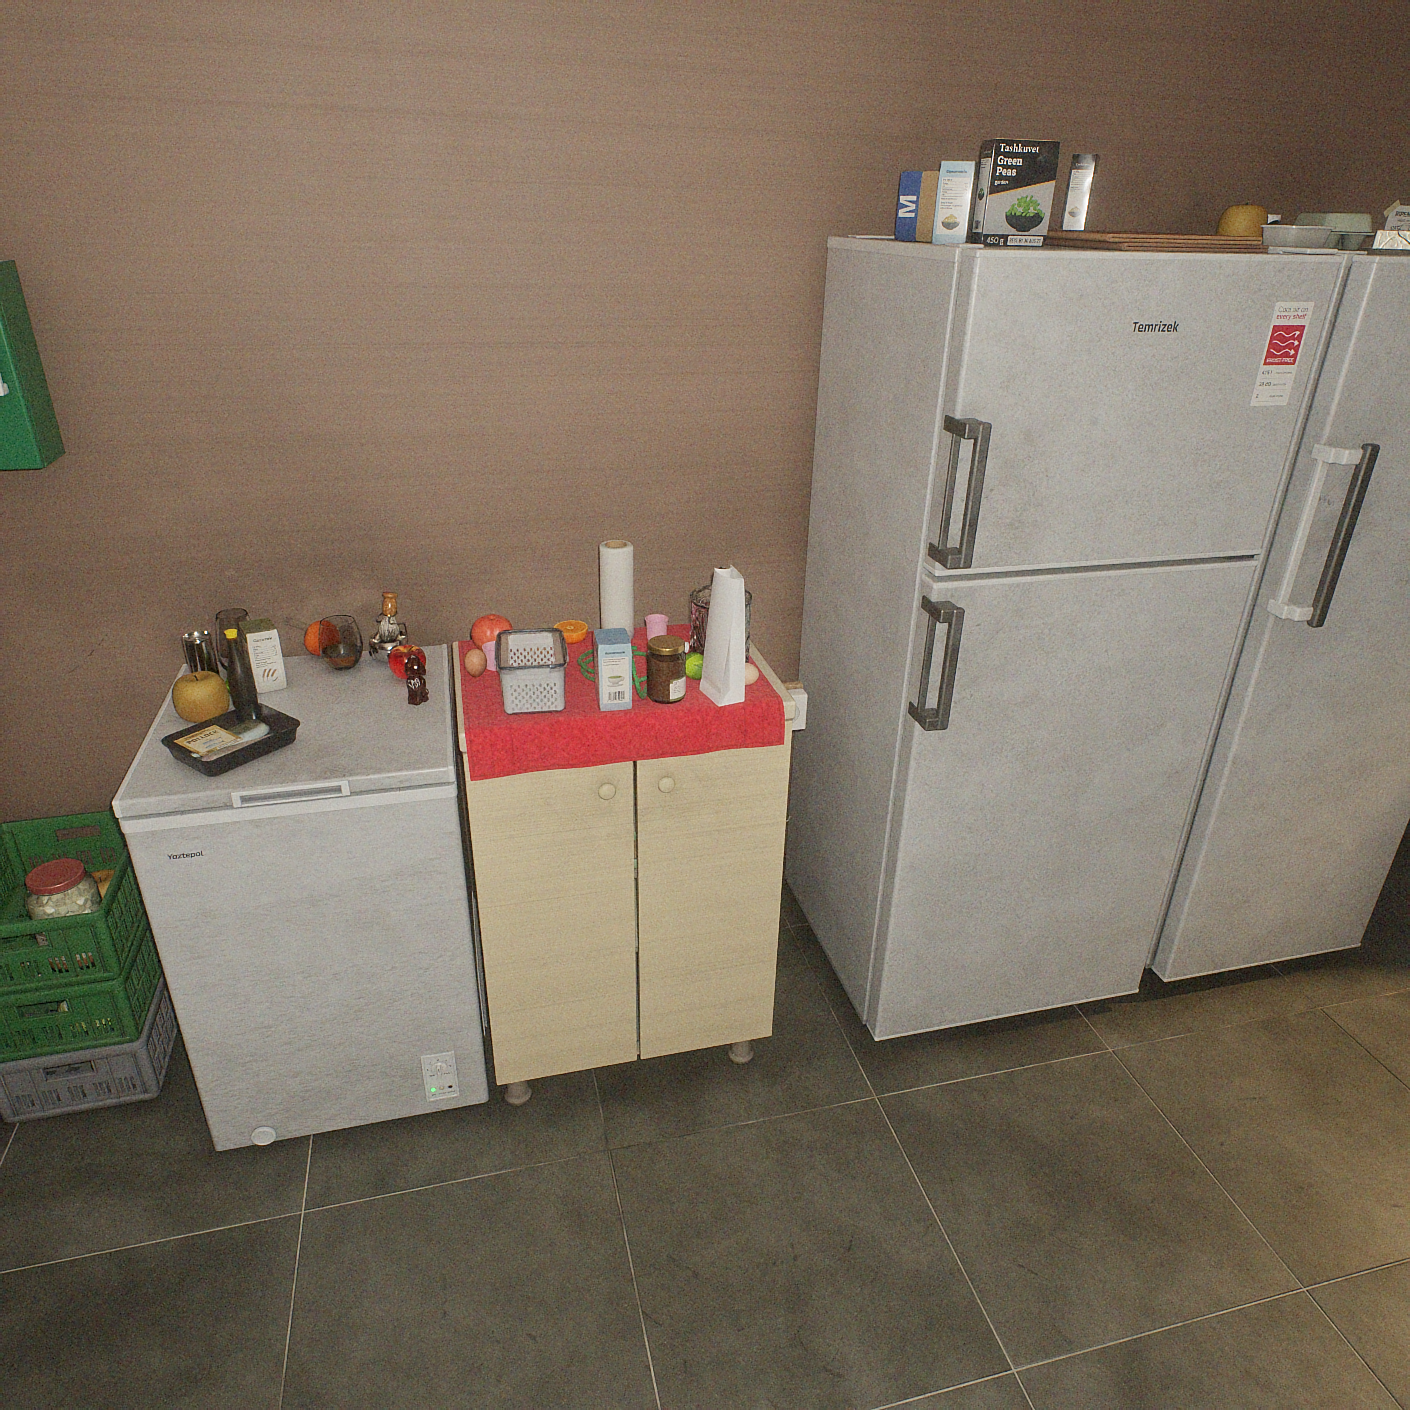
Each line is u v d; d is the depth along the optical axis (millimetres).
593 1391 1652
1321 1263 1885
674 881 1986
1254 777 2235
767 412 2291
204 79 1767
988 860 2125
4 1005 1964
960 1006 2306
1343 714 2219
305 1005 1928
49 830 2229
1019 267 1575
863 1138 2115
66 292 1853
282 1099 2014
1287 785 2274
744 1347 1721
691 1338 1733
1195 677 2046
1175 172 2287
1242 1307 1807
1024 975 2316
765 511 2397
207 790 1689
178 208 1840
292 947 1864
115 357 1918
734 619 1787
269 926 1832
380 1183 1991
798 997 2489
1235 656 2153
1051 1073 2287
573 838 1881
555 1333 1735
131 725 2236
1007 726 1977
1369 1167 2080
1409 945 2724
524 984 2004
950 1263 1868
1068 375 1678
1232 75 2223
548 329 2094
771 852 2017
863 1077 2264
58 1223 1898
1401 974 2618
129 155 1788
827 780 2433
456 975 1989
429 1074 2080
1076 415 1715
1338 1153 2109
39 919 1911
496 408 2137
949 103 2099
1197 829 2311
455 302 2026
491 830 1828
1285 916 2482
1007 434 1697
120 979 2011
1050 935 2278
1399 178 2436
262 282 1925
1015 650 1901
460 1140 2087
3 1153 2034
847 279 2038
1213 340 1718
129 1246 1862
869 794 2180
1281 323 1737
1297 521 1958
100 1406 1614
